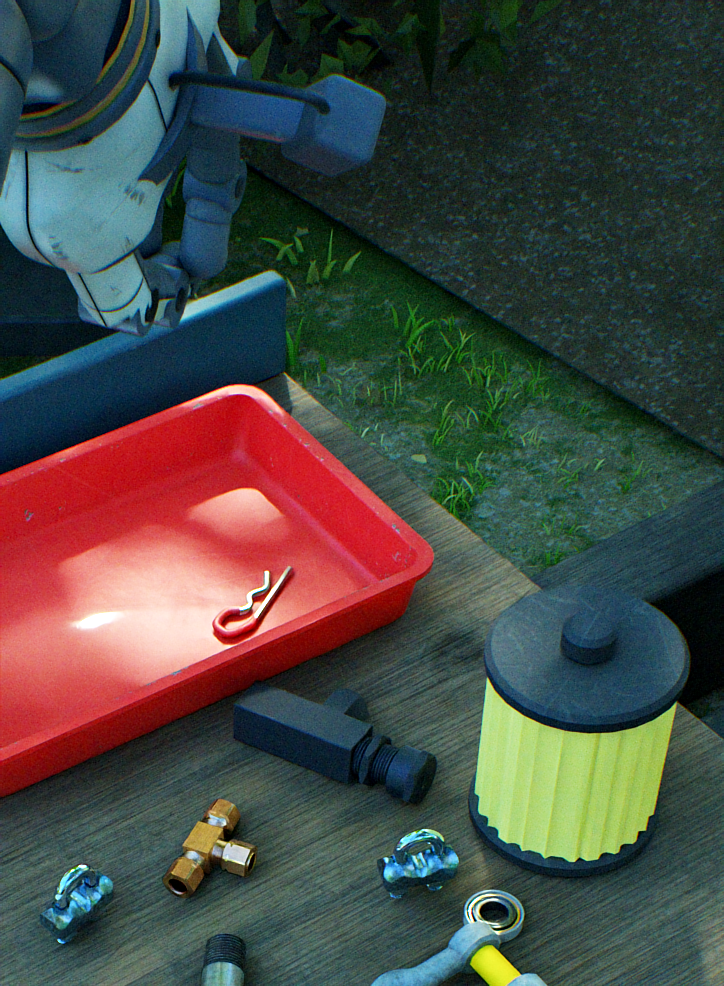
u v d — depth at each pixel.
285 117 0.568
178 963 1.084
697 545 2.292
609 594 1.088
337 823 1.147
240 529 1.308
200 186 0.678
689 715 1.197
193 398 1.382
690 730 1.189
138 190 0.579
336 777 1.162
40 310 2.632
